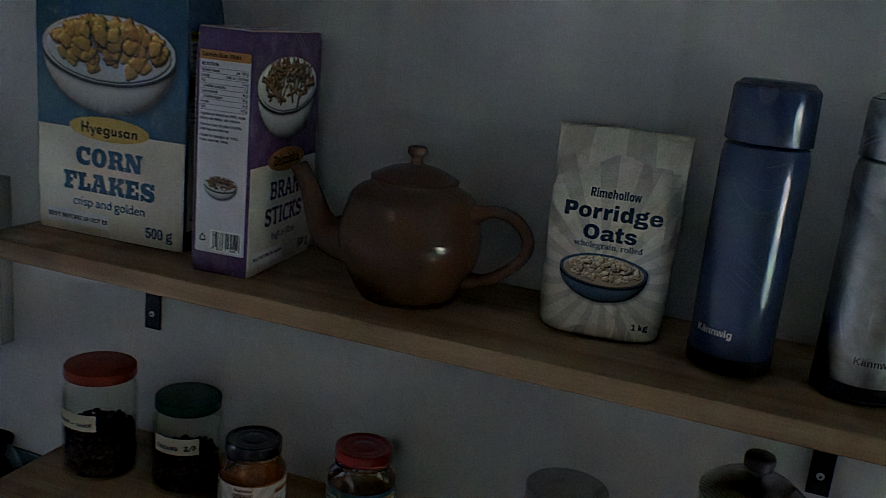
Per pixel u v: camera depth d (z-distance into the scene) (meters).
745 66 0.857
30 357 1.260
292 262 0.982
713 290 0.772
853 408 0.738
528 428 1.014
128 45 0.937
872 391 0.738
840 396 0.748
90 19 0.945
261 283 0.900
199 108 0.878
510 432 1.023
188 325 1.152
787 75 0.845
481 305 0.902
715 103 0.873
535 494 0.881
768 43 0.845
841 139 0.840
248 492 0.959
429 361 1.040
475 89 0.954
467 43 0.947
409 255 0.827
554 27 0.912
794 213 0.746
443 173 0.869
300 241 1.013
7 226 1.214
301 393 1.112
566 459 1.005
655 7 0.874
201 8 0.926
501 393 1.017
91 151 0.979
